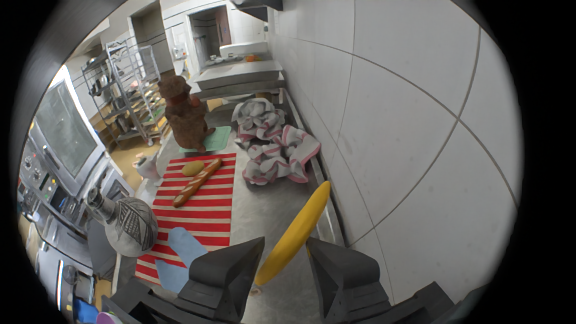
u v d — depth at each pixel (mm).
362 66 186
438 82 69
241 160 599
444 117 72
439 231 72
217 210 447
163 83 463
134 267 289
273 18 988
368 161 215
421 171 108
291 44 607
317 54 351
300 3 350
